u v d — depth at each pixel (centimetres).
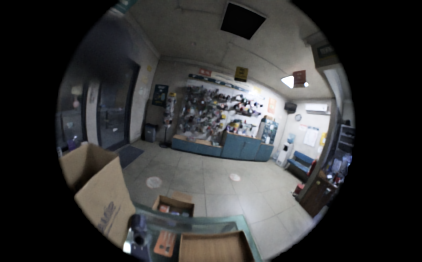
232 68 232.9
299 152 199.9
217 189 134.6
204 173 174.9
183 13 72.8
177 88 250.6
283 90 237.0
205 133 277.6
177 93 253.2
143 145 212.9
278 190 130.9
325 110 116.8
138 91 188.3
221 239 13.0
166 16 76.0
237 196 121.3
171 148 248.9
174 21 89.6
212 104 264.1
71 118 120.4
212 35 120.7
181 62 236.7
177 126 267.9
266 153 269.4
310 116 182.4
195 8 63.2
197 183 141.3
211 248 10.0
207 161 227.6
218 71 248.5
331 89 48.7
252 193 128.6
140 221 11.3
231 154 257.4
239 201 110.0
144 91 214.8
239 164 241.2
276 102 279.5
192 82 248.9
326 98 113.6
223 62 213.2
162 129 268.1
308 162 154.6
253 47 122.0
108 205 6.3
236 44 130.2
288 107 265.7
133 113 190.4
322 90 106.0
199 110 259.4
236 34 101.7
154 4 46.0
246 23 72.6
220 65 234.1
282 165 244.9
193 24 97.4
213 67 245.1
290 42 67.6
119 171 11.8
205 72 246.8
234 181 162.6
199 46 162.3
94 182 5.2
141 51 139.4
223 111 269.9
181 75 244.5
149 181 112.2
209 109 265.9
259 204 100.9
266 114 284.2
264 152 267.6
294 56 88.7
